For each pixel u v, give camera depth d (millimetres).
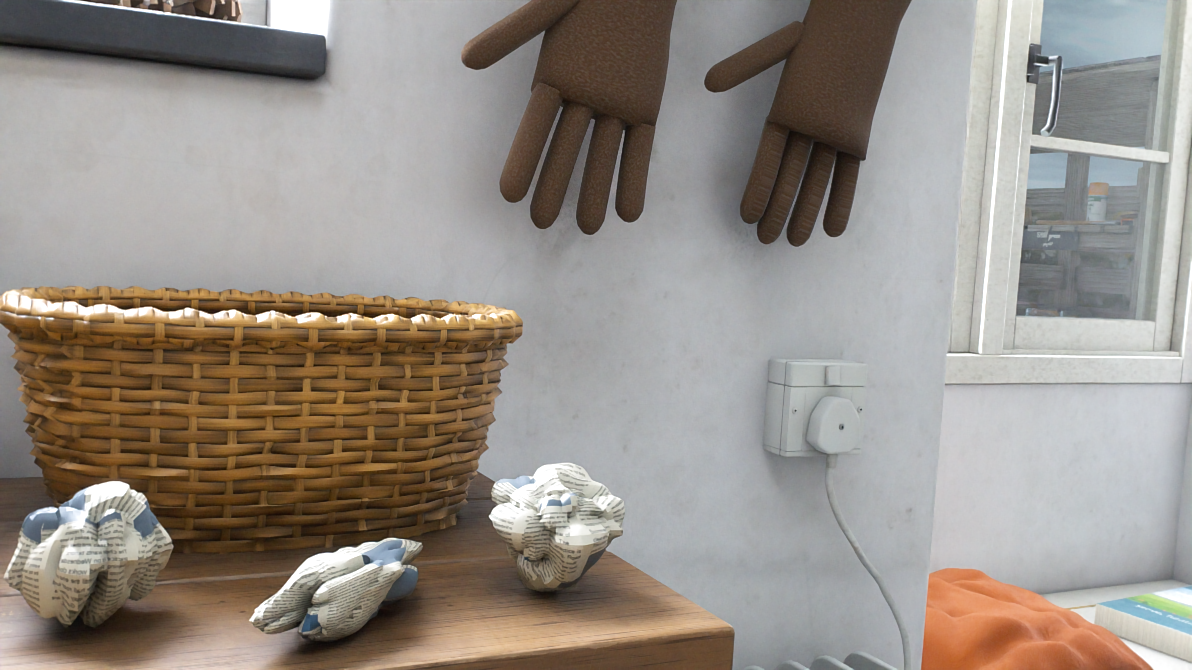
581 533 538
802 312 1034
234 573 563
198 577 555
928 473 1121
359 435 609
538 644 489
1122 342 1875
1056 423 1806
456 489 671
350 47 831
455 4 862
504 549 636
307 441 596
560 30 832
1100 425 1852
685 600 562
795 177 947
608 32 842
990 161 1695
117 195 772
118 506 469
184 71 785
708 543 1014
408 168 859
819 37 933
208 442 577
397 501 636
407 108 854
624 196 860
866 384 1075
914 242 1083
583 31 834
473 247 888
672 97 952
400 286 866
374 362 605
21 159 744
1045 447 1801
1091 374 1816
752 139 991
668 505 992
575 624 517
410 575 517
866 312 1066
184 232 793
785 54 928
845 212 976
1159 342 1915
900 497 1108
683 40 952
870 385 1077
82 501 475
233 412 577
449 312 772
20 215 747
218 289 807
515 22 814
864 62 951
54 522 465
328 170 833
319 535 617
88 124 760
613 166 855
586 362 942
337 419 601
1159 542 1946
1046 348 1799
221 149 799
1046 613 1363
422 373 621
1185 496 1952
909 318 1090
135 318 551
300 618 463
